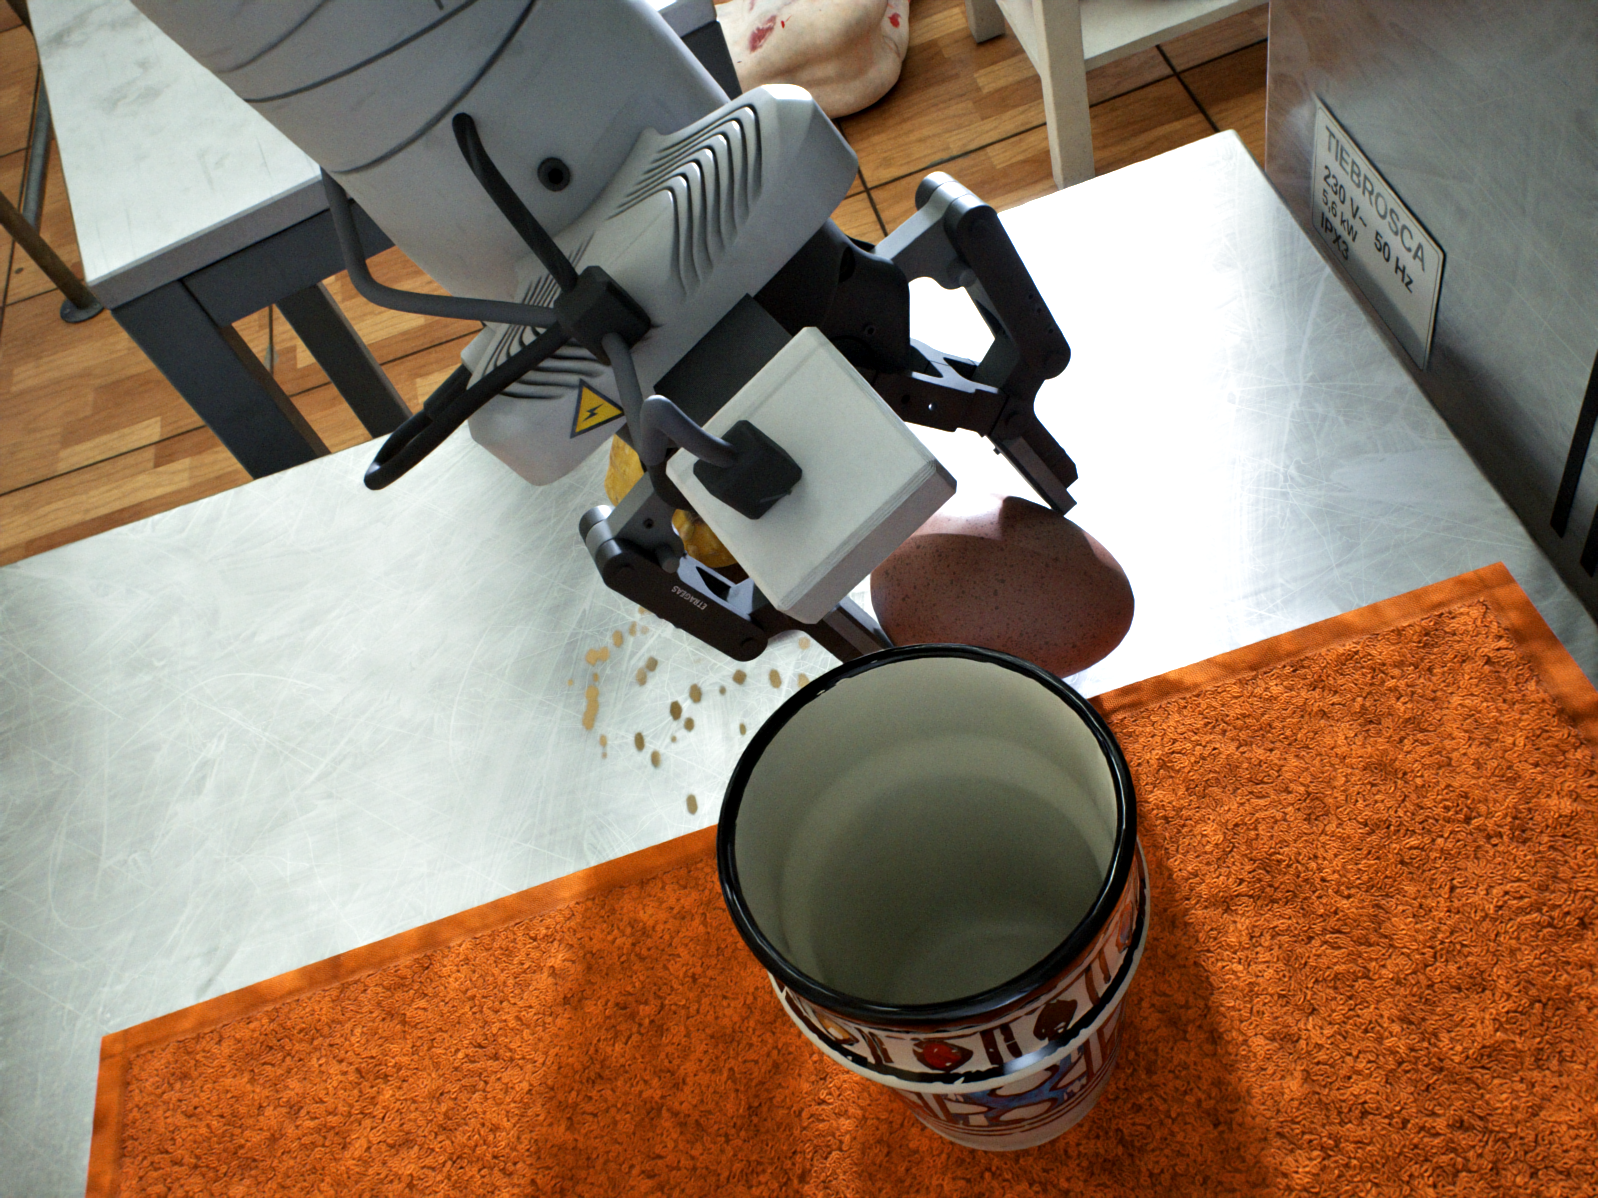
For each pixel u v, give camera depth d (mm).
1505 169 402
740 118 269
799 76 2062
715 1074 394
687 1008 407
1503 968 361
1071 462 420
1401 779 394
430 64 268
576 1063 406
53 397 2216
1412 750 398
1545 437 430
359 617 532
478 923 440
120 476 2072
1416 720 403
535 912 437
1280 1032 365
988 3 2106
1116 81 2029
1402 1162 342
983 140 2030
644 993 413
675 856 436
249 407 703
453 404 271
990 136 2031
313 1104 420
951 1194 362
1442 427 462
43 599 579
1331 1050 359
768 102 265
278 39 261
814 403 240
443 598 527
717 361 263
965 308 546
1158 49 2048
